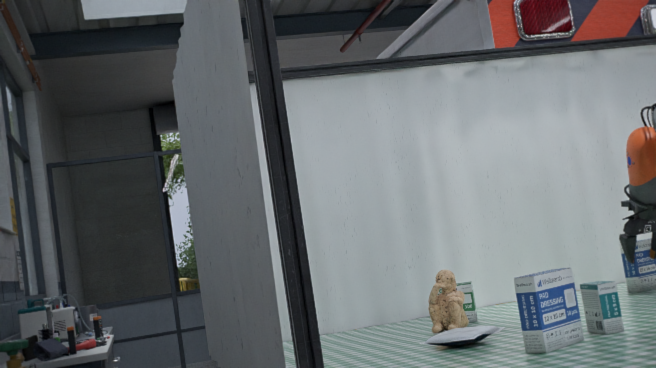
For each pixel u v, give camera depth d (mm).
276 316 995
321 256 2332
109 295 10436
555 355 1363
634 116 2628
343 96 2414
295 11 7551
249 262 1202
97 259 10453
